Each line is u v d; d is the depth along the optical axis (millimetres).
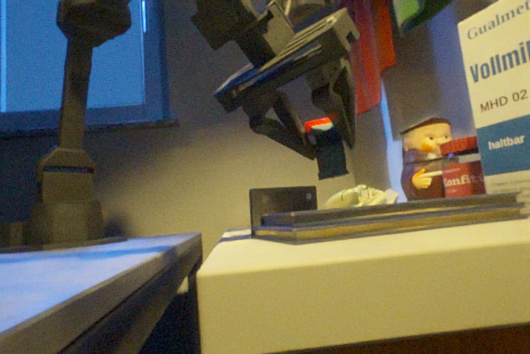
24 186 1117
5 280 204
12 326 95
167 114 1278
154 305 283
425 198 510
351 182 1183
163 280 332
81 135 696
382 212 269
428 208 275
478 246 160
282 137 369
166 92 1289
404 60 796
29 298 136
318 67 295
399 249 160
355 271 155
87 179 714
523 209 311
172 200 1140
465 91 602
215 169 1161
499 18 326
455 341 159
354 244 203
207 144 1171
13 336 93
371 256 157
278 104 385
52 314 114
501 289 158
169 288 363
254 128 363
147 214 1129
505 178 325
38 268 264
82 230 646
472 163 418
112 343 176
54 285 166
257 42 313
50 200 660
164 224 1128
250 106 357
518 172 314
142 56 1285
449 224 260
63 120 668
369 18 779
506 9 320
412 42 756
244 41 318
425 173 509
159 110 1260
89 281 169
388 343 157
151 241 596
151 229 1123
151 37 1295
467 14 582
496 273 158
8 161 1124
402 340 158
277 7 331
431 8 597
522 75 309
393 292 154
